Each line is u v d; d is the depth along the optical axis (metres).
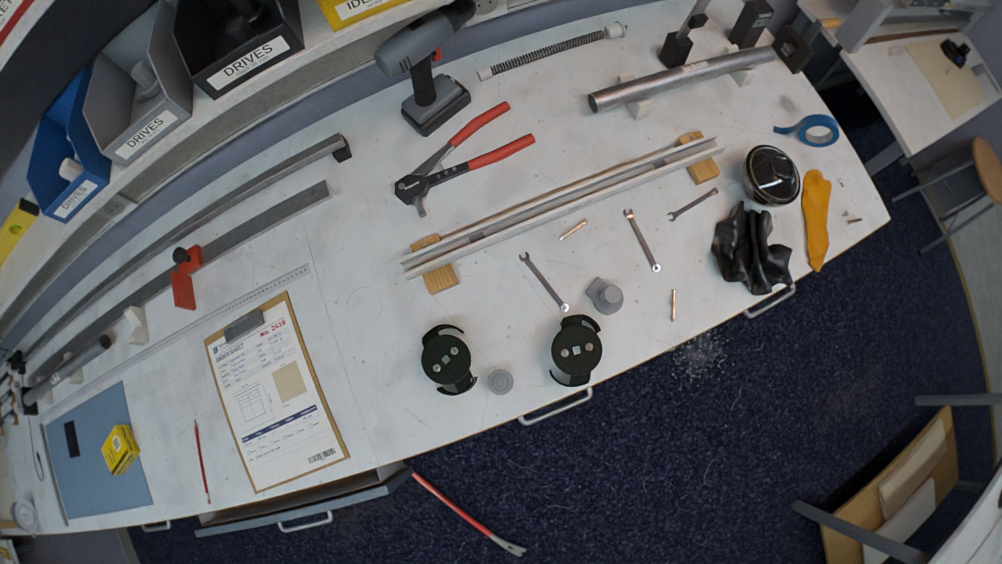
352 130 0.756
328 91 0.738
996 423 1.086
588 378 0.573
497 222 0.653
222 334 0.689
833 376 1.358
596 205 0.675
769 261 0.577
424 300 0.668
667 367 1.454
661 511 1.337
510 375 0.597
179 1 0.351
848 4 0.785
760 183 0.575
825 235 0.617
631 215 0.660
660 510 1.338
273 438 0.637
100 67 0.369
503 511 1.399
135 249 0.766
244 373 0.668
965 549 0.414
